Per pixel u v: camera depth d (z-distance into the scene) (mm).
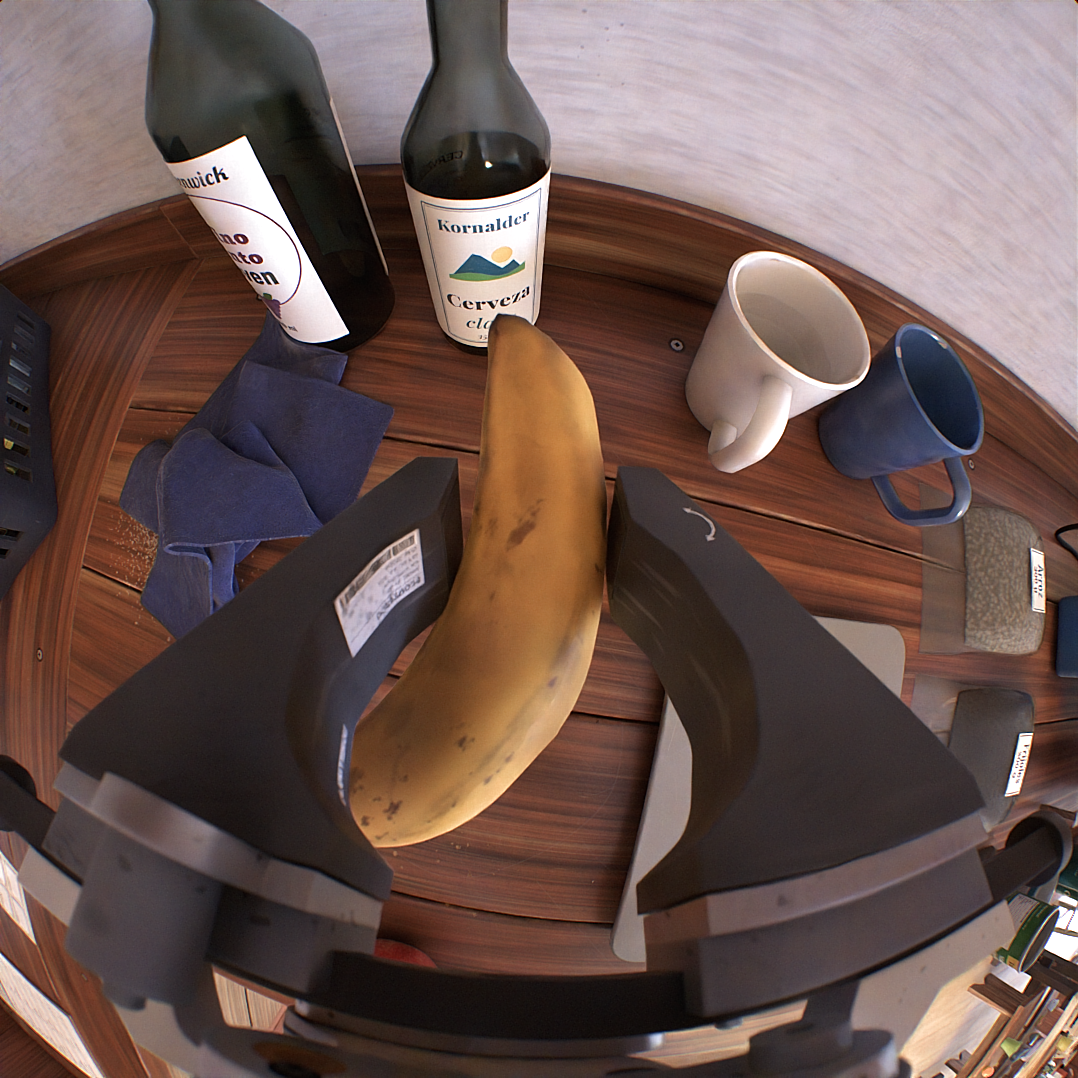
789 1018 172
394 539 68
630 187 197
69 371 234
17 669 187
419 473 84
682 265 233
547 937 188
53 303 248
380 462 231
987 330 183
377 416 232
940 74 60
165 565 204
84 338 240
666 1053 167
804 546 235
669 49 107
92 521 214
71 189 145
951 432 179
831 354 181
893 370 162
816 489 241
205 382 235
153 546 215
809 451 246
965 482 156
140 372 235
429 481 82
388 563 68
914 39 52
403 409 237
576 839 201
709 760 56
